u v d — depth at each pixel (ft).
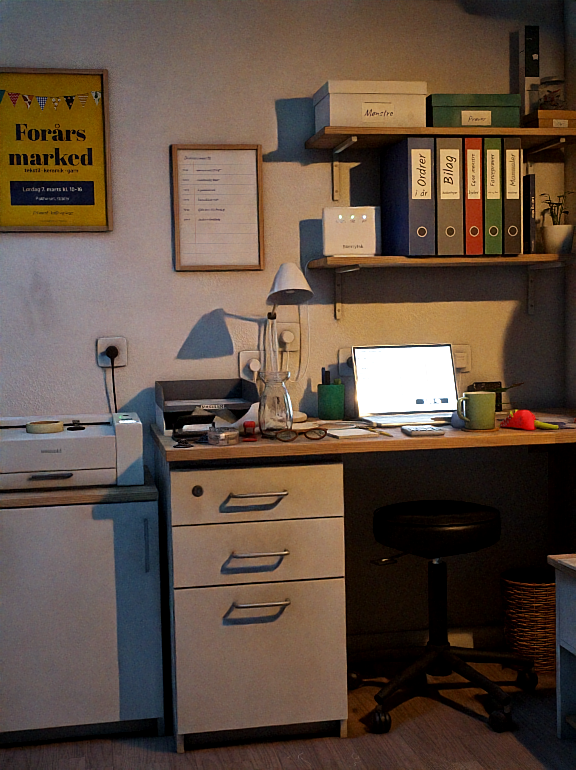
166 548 9.071
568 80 10.882
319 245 10.627
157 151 10.290
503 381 11.057
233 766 8.367
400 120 9.916
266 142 10.473
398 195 10.074
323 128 9.710
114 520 8.763
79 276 10.228
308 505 8.636
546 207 11.029
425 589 11.038
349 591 10.893
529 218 10.291
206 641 8.551
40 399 10.230
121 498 8.762
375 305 10.766
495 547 11.148
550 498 10.942
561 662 8.713
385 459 10.241
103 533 8.753
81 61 10.116
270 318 10.416
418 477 10.954
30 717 8.735
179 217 10.342
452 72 10.767
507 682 10.108
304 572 8.663
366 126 9.862
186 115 10.320
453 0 10.725
